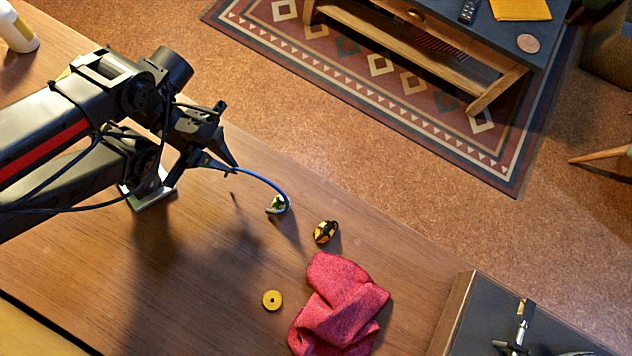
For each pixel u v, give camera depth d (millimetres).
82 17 1704
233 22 1808
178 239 643
